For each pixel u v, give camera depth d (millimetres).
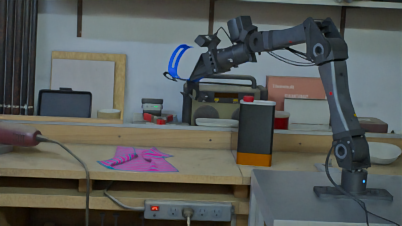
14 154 2222
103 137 2417
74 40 2755
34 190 2172
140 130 2420
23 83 2643
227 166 2212
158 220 2838
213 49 2173
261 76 2817
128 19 2753
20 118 2393
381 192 1877
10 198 2127
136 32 2763
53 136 2407
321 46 1876
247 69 2810
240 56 2147
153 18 2758
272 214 1676
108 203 2146
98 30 2754
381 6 2537
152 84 2799
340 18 2797
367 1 2531
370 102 2858
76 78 2732
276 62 2811
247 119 2213
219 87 2665
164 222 2841
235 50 2152
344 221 1652
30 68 2656
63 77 2729
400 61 2838
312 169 2231
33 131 2137
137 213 2829
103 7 2740
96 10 2741
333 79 1869
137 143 2426
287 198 1813
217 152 2395
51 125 2400
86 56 2752
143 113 2650
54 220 2815
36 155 2224
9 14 2632
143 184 2300
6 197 2126
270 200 1788
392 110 2868
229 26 2171
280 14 2782
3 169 2061
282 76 2746
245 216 2239
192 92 2616
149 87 2800
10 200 2128
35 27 2656
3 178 2285
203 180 2099
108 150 2341
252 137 2220
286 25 2790
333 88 1869
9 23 2633
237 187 2201
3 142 2174
